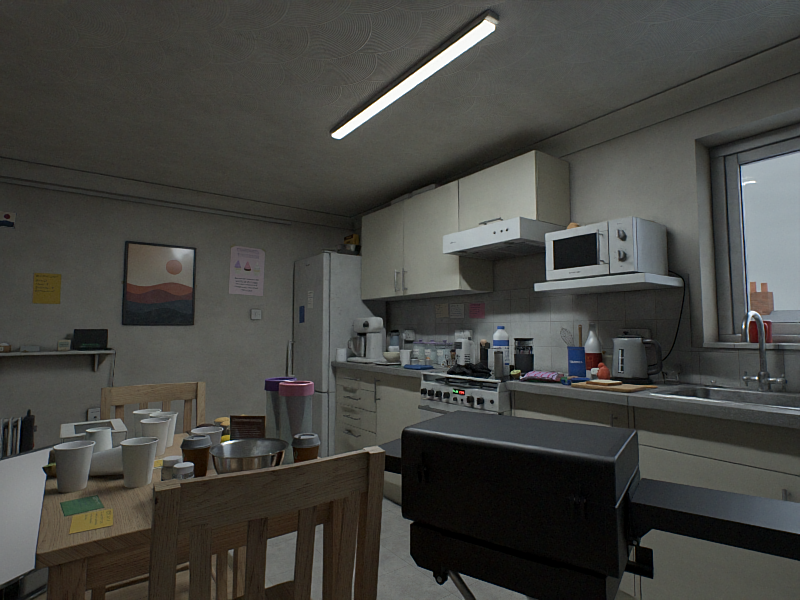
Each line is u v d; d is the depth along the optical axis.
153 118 2.413
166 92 2.150
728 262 2.134
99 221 3.326
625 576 1.737
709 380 2.019
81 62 1.912
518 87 2.107
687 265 2.117
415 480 1.228
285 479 0.781
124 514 1.000
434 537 1.191
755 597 1.415
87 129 2.546
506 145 2.765
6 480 1.949
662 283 1.990
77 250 3.237
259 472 0.760
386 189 3.623
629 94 2.172
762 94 1.914
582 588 0.982
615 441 1.110
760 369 1.818
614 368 2.106
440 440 1.191
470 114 2.369
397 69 1.961
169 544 0.690
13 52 1.845
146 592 2.002
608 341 2.401
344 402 3.523
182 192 3.628
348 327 3.773
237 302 3.886
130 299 3.406
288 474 0.784
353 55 1.861
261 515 0.757
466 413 1.485
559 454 1.025
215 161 3.024
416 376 2.752
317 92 2.149
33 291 3.078
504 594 1.981
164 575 0.688
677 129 2.178
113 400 1.902
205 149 2.824
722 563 1.488
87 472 1.173
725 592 1.478
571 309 2.585
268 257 4.072
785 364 1.810
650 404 1.652
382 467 0.896
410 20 1.652
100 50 1.830
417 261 3.243
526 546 1.050
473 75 2.008
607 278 2.030
